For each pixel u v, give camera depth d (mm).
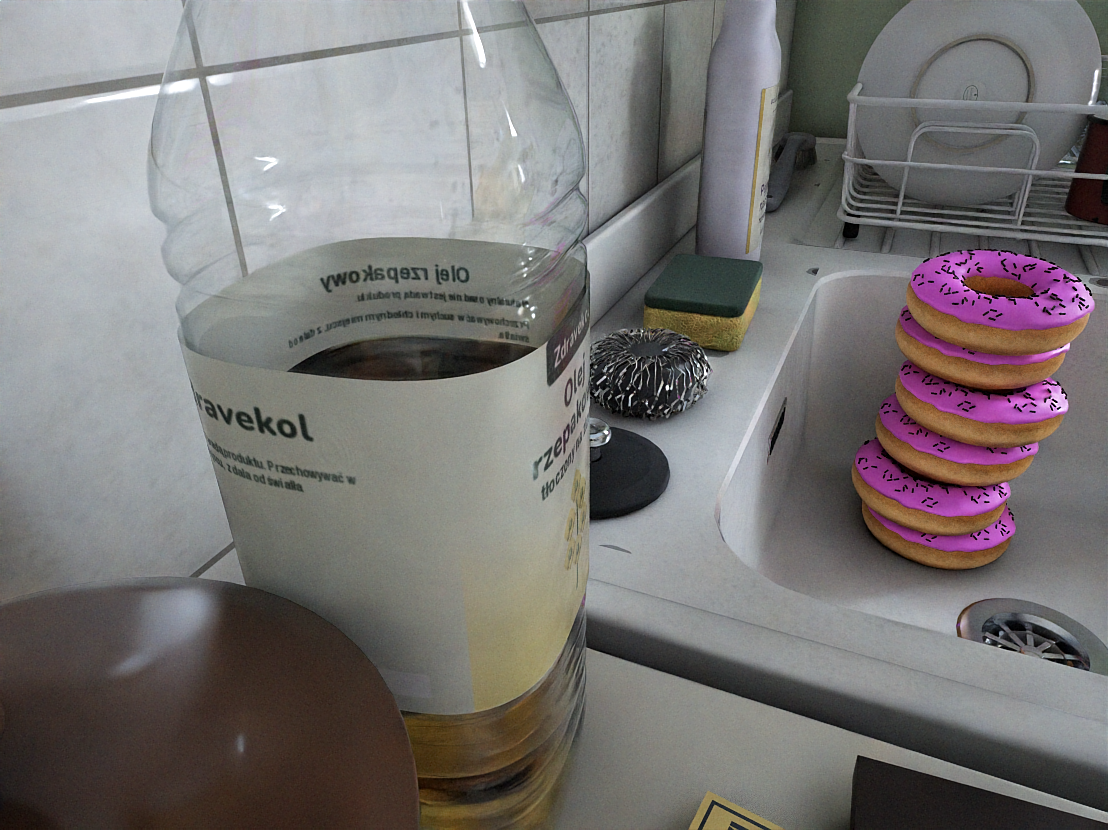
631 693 269
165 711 120
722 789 237
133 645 134
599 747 251
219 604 147
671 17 606
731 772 242
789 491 614
